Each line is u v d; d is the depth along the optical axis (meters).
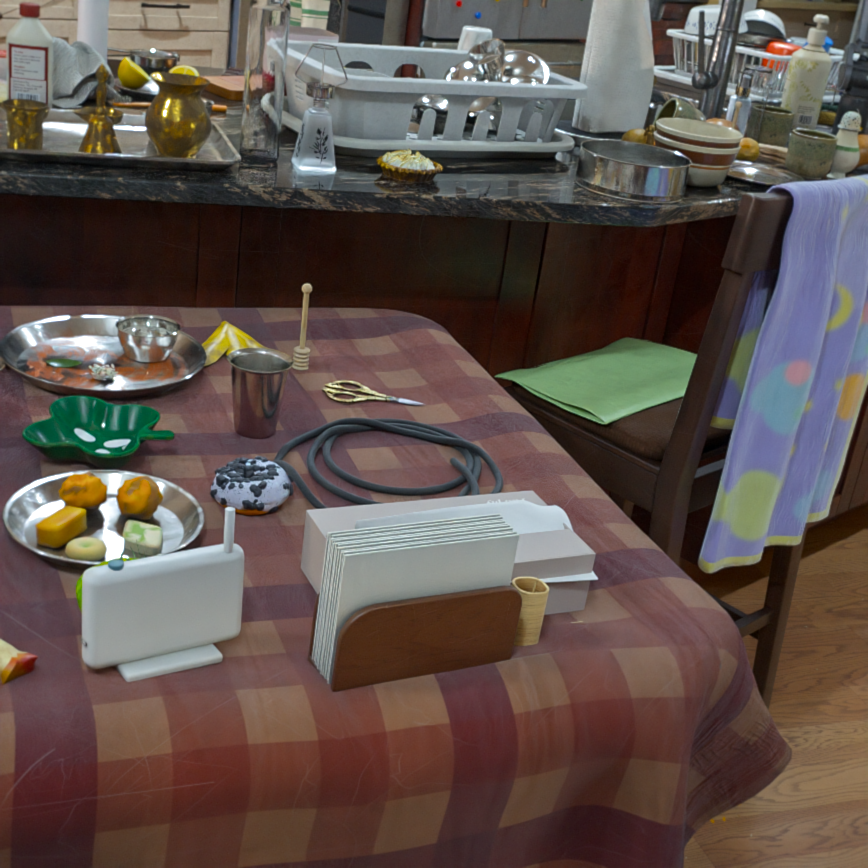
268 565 1.191
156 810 0.921
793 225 1.700
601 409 1.952
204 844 0.950
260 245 2.087
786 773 2.249
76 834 0.904
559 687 1.062
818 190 1.711
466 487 1.371
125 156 1.761
